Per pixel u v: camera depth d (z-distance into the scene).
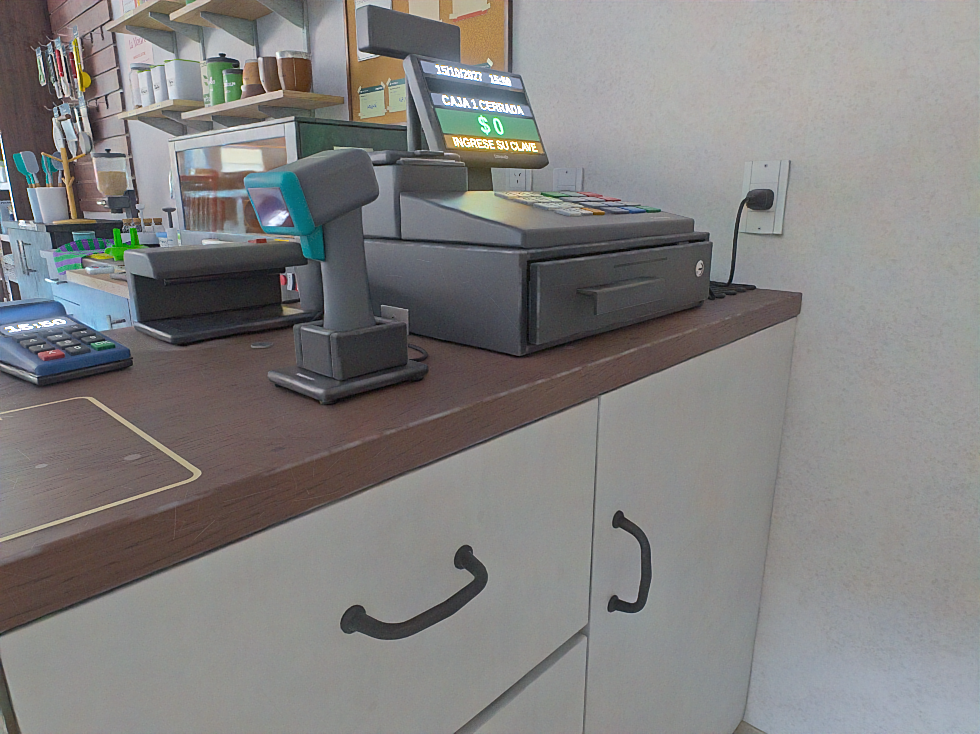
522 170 1.368
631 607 0.715
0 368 0.588
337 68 1.751
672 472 0.795
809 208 1.003
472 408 0.496
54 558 0.299
